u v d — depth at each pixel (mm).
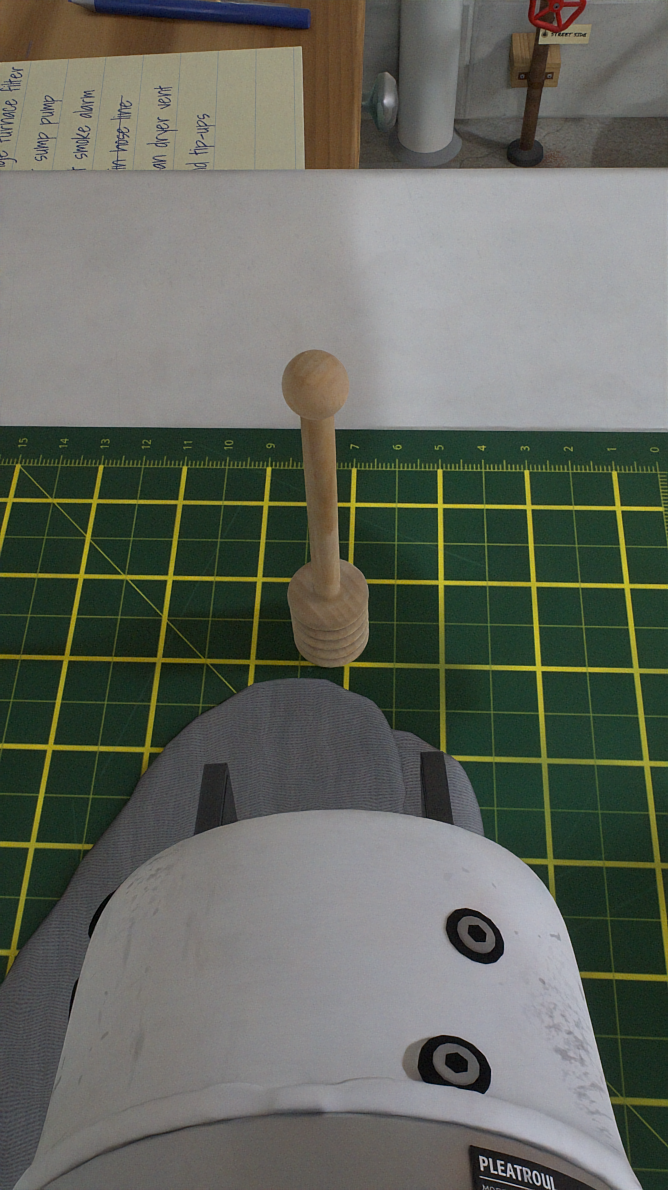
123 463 305
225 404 318
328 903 134
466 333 328
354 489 297
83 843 251
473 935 132
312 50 561
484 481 297
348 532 290
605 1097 127
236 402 318
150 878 148
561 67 1586
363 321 332
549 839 246
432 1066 114
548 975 135
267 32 570
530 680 266
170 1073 117
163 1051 121
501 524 290
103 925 149
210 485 300
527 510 292
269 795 250
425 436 306
